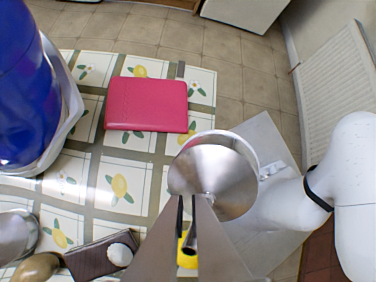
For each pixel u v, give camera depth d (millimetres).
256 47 1533
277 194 371
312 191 274
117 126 322
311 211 289
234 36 1503
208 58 1363
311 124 1188
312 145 1154
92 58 354
